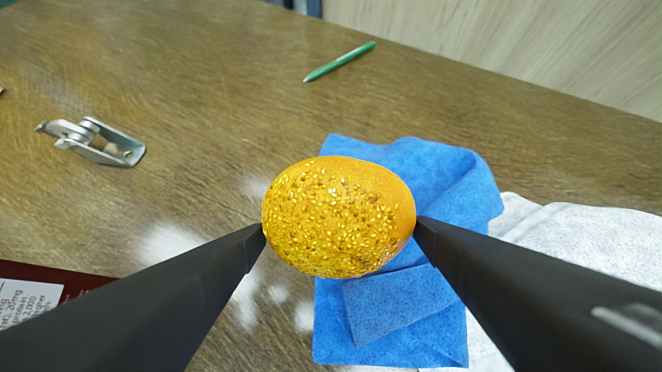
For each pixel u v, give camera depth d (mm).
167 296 55
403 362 164
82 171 247
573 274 51
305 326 179
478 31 467
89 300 53
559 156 263
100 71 329
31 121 281
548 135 278
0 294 111
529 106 303
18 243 208
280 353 171
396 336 171
